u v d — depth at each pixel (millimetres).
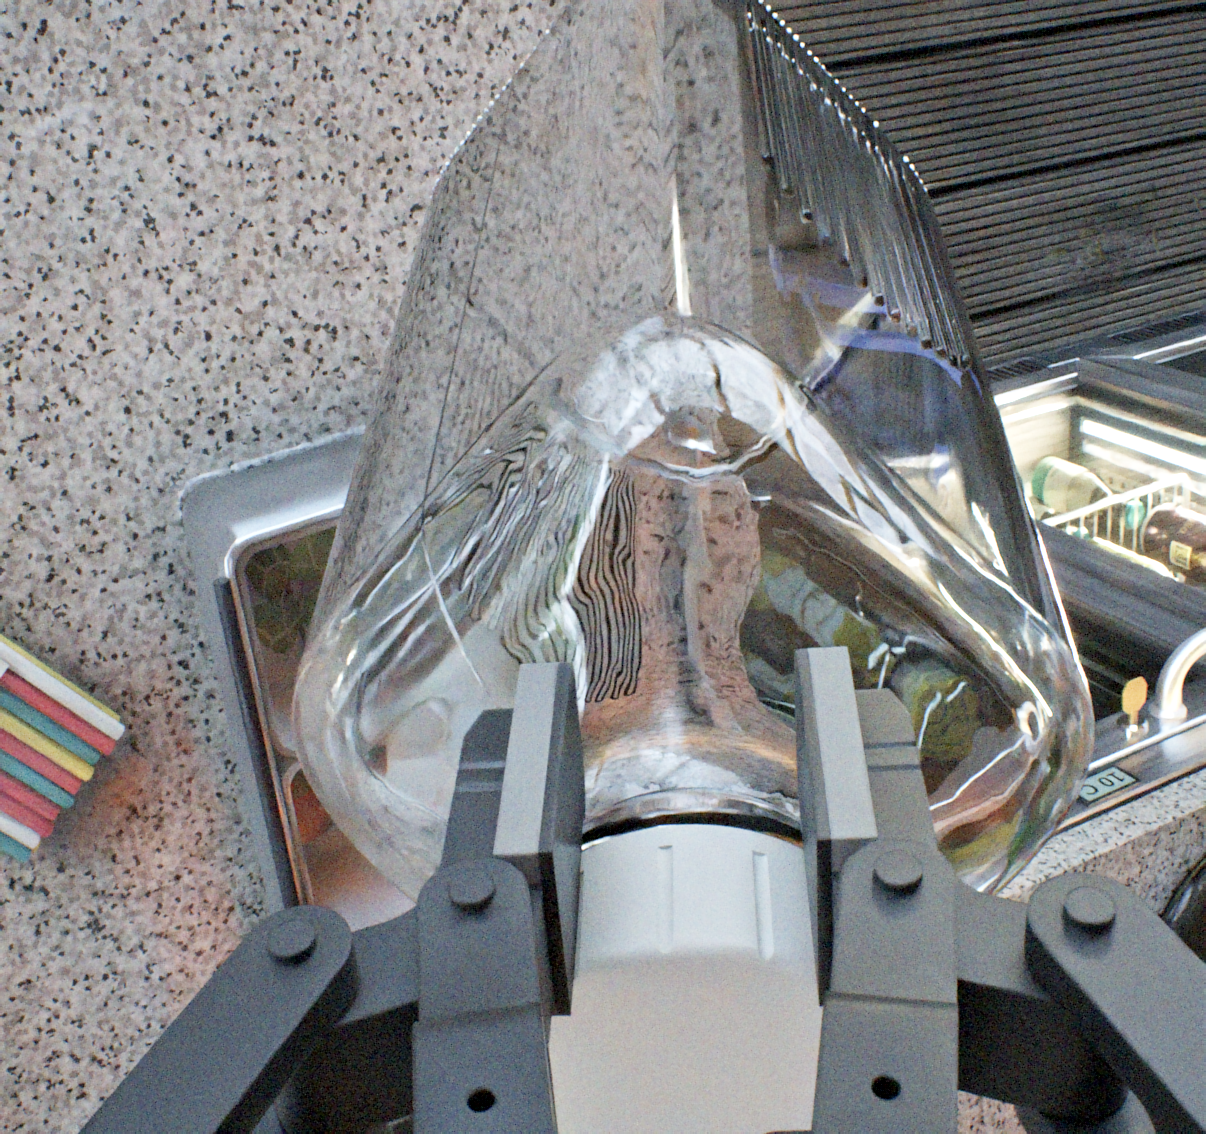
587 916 189
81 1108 675
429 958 154
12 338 575
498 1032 138
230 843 674
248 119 594
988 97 1924
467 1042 138
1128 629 1290
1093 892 151
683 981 183
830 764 175
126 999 671
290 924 158
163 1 568
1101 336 2099
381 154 623
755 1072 191
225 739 660
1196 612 1297
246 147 597
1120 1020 139
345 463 616
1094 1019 142
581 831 200
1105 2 1973
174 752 650
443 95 628
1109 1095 154
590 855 197
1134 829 980
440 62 624
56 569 606
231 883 680
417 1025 140
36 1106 665
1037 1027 151
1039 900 153
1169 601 1320
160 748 647
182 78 578
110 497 608
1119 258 2106
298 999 151
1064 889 154
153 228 588
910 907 154
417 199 635
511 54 637
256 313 616
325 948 156
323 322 630
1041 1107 156
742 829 195
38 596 606
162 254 593
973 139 1933
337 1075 158
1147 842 982
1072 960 146
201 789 661
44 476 594
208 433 620
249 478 616
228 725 659
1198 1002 140
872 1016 136
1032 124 1970
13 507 592
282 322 622
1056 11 1939
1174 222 2137
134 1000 673
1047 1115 156
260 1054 146
